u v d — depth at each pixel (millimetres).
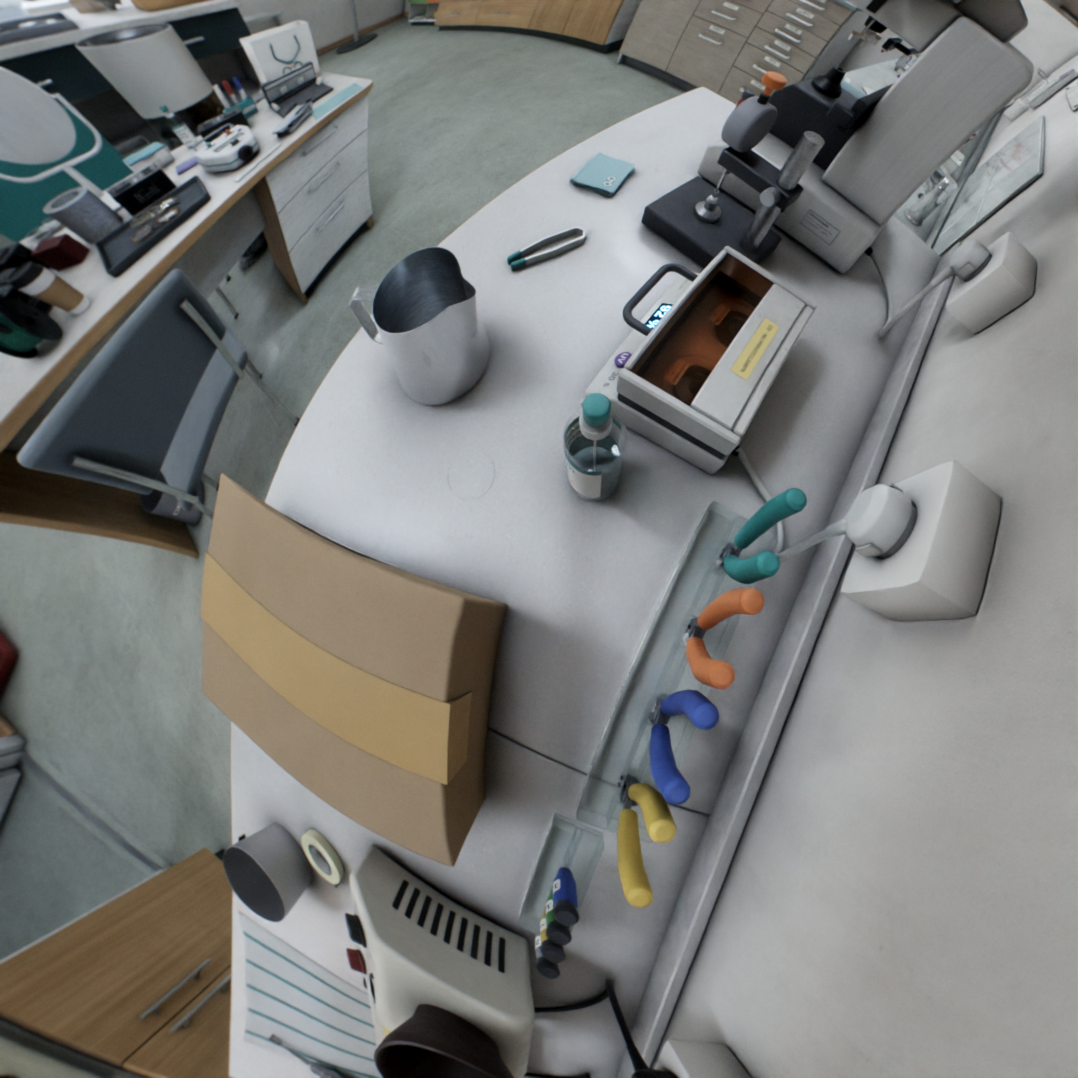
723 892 270
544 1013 148
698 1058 118
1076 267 336
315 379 592
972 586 238
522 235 327
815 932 185
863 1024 121
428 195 831
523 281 325
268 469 442
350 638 127
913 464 404
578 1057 123
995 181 742
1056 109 766
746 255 441
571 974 198
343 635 124
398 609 151
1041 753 161
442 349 224
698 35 1221
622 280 385
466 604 178
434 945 87
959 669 227
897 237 650
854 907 180
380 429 233
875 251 609
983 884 141
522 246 326
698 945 244
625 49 1262
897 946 147
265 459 428
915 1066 86
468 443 283
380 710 129
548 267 341
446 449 270
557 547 314
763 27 1181
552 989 176
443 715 153
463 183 923
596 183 371
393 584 152
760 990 176
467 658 189
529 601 292
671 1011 200
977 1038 86
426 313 250
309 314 532
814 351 501
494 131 982
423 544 248
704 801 329
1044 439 267
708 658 254
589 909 241
